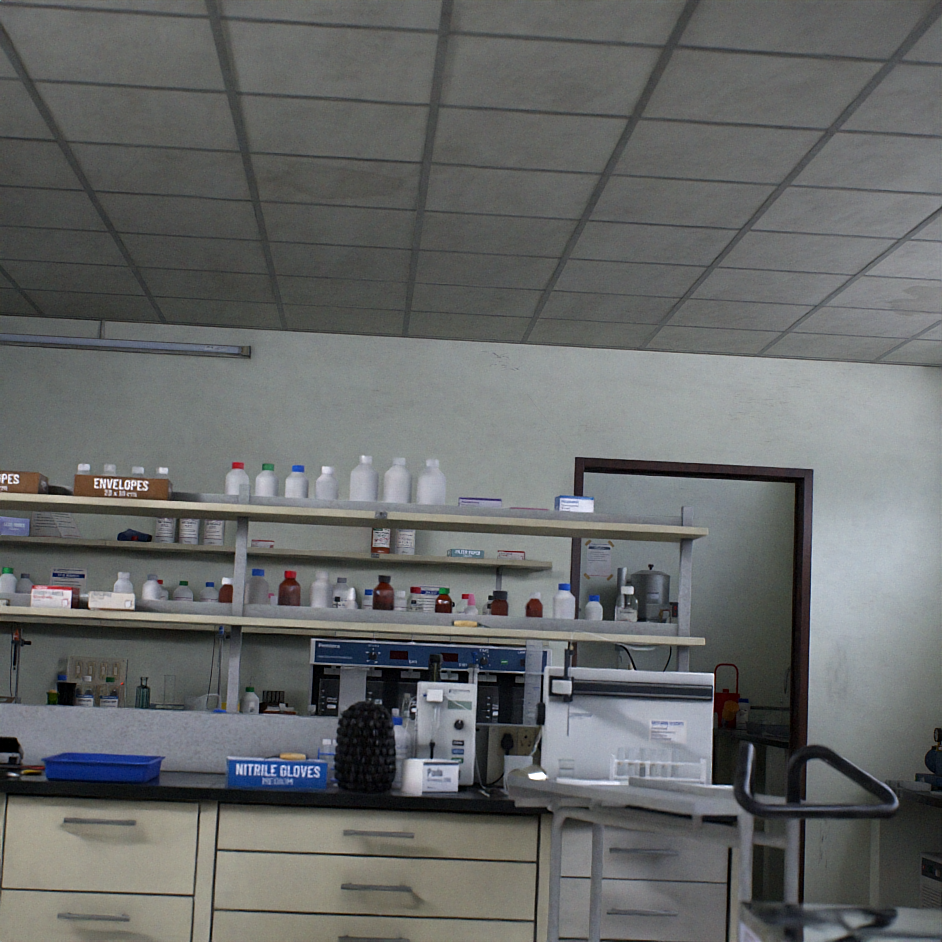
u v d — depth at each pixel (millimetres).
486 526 4765
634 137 4476
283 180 5021
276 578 7180
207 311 6964
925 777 6957
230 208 5359
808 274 5883
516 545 7256
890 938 2315
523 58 3937
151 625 6931
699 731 4545
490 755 4678
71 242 5895
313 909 4148
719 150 4554
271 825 4163
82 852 4129
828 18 3621
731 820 4202
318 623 4628
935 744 7275
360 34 3832
